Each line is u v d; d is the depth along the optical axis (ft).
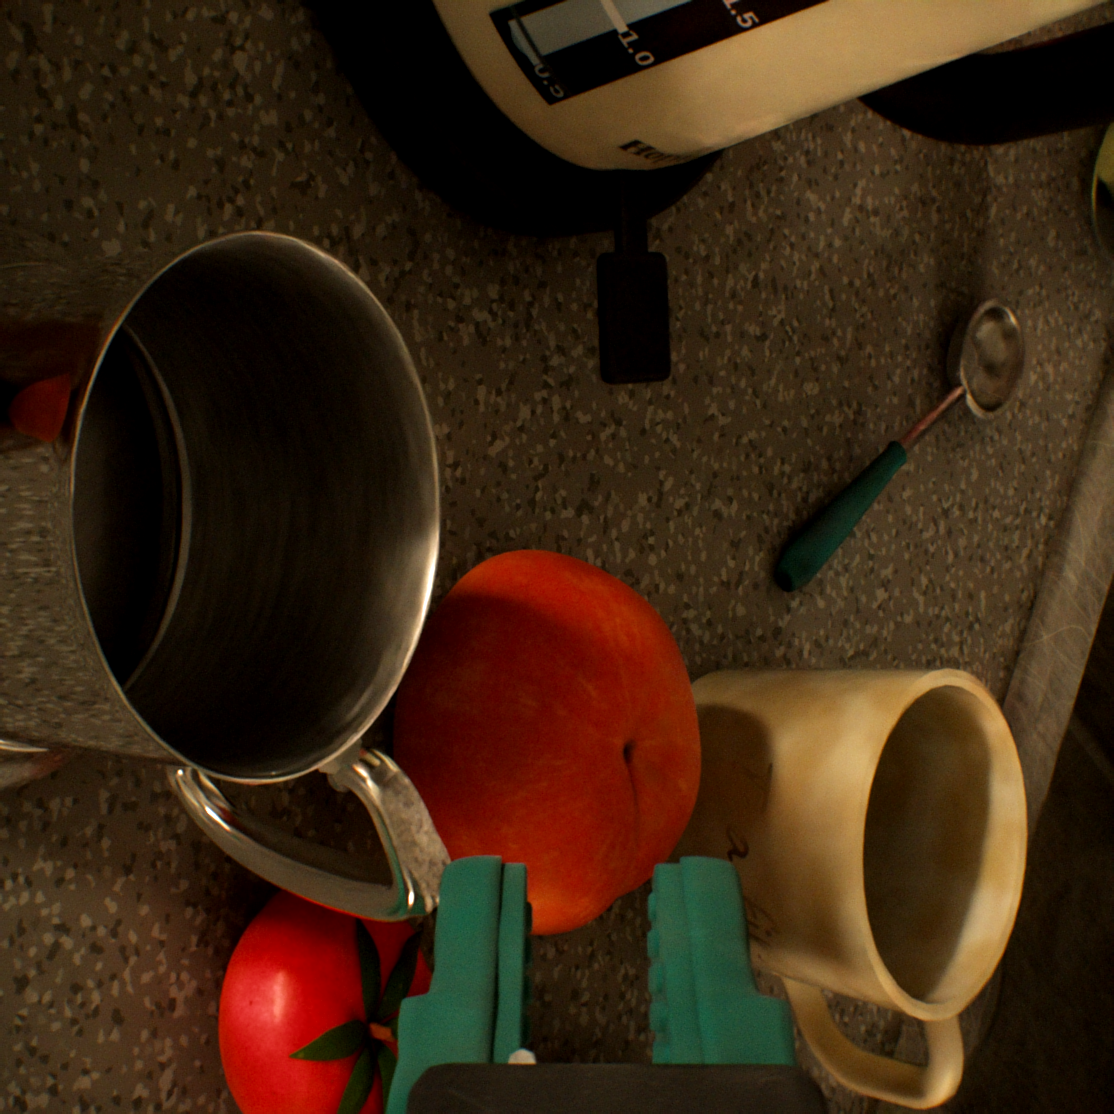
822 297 2.264
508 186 1.860
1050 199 2.559
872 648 2.327
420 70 1.821
